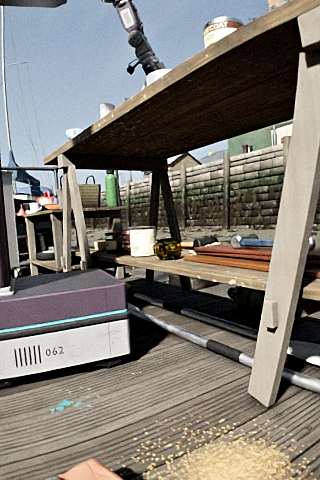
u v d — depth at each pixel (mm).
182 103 1008
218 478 516
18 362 874
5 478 526
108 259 1463
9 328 864
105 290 953
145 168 1875
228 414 714
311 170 586
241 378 872
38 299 888
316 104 563
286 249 645
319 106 559
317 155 574
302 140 595
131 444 634
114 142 1458
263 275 829
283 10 556
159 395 815
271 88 917
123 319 977
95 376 939
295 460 534
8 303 861
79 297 927
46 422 718
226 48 687
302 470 506
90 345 943
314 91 562
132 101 1026
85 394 842
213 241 1401
